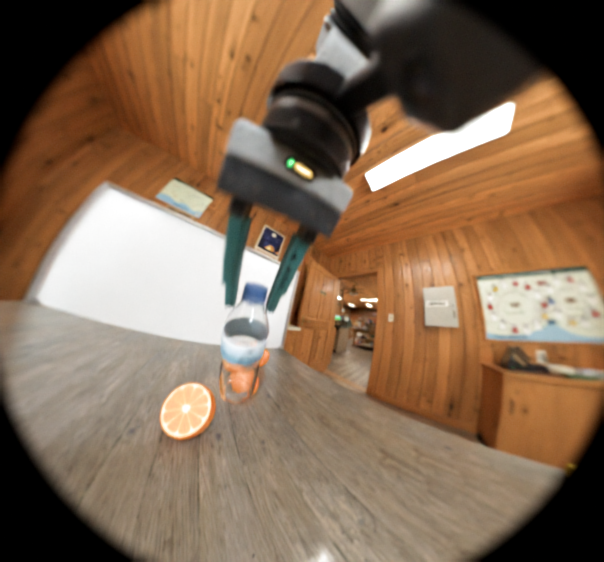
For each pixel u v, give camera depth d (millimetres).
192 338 463
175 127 481
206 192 1068
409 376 1002
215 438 114
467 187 578
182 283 461
